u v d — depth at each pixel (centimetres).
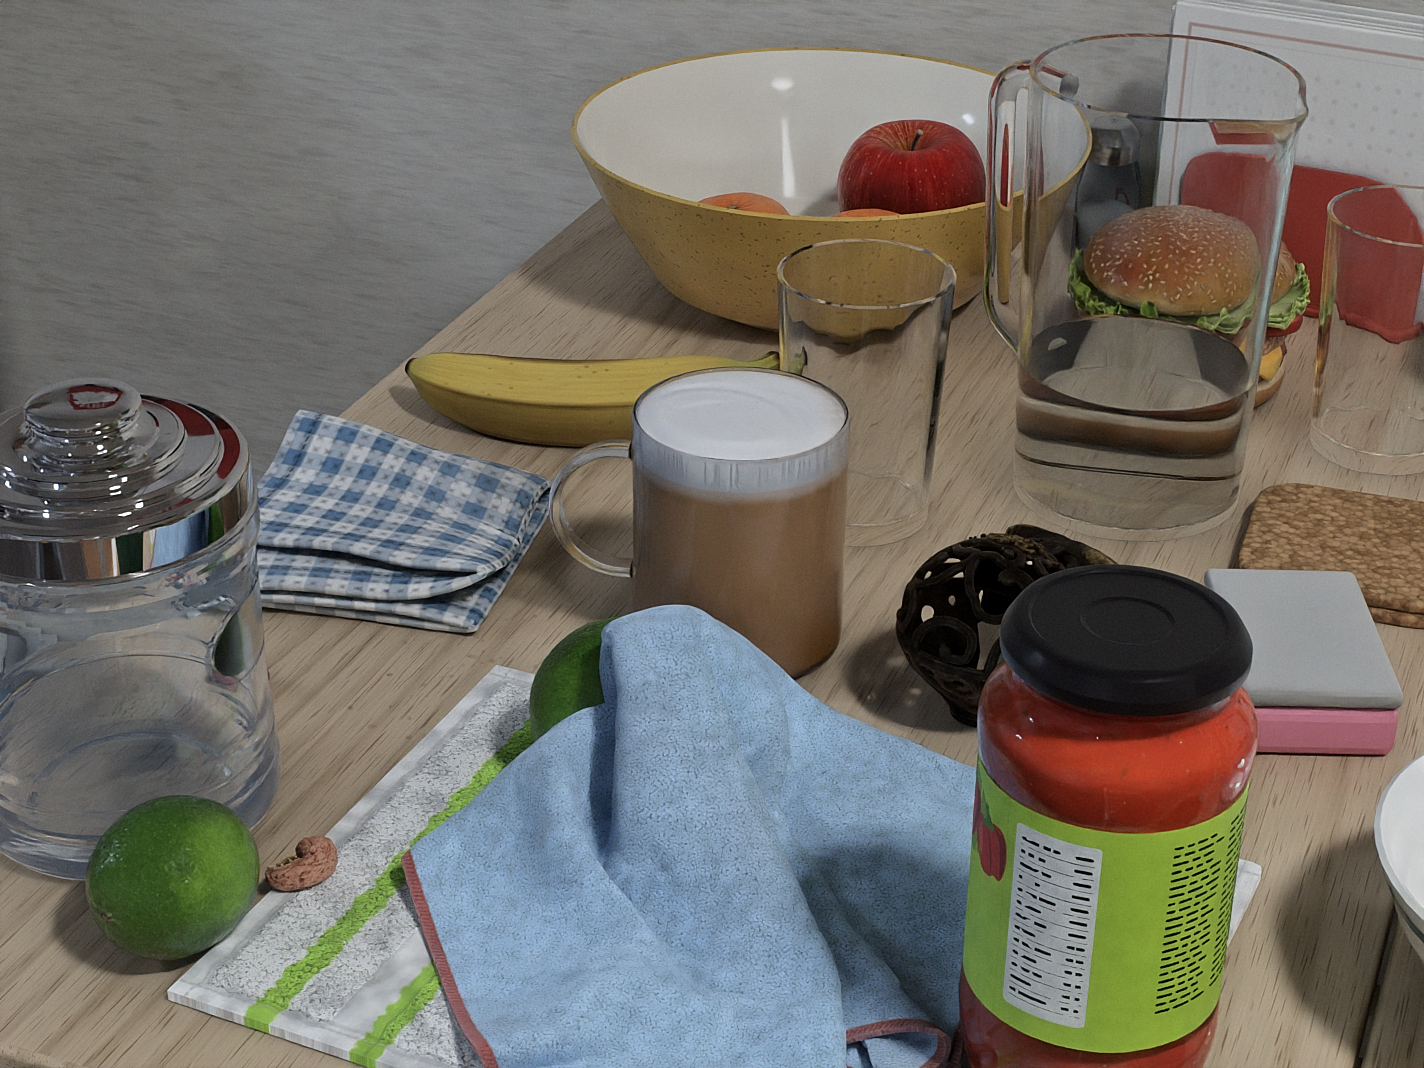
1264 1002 77.2
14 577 76.1
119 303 166.3
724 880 76.8
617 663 79.9
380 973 77.3
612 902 76.8
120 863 75.8
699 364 110.1
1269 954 79.2
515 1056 72.5
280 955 78.0
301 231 158.2
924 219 112.0
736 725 82.8
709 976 75.8
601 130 125.4
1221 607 66.3
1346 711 88.3
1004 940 68.1
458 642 95.5
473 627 95.5
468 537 99.2
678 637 80.4
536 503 102.0
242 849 77.5
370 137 153.1
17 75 160.9
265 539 98.2
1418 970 78.6
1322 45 118.1
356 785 87.0
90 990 77.1
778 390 92.3
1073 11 133.1
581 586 99.4
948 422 112.7
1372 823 85.6
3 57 160.7
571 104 146.9
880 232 112.1
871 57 132.5
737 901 76.5
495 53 147.2
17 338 171.0
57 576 75.8
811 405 91.2
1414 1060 74.9
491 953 77.7
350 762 88.3
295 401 164.5
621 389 108.6
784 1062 72.4
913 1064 72.5
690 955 76.6
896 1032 73.4
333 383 162.7
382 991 76.5
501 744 88.6
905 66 132.0
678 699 79.3
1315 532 101.8
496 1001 75.4
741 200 121.6
